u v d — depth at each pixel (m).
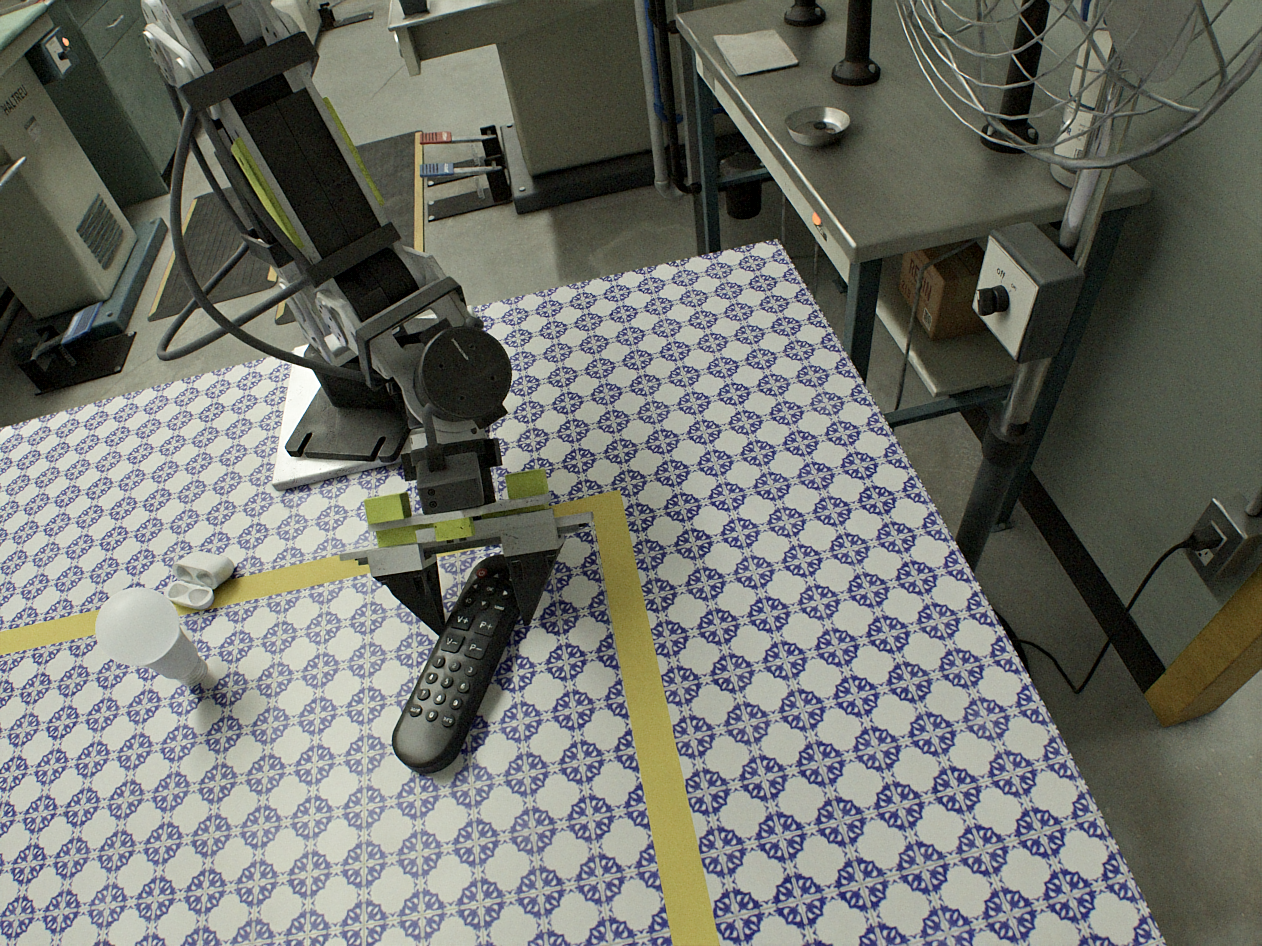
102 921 0.503
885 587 0.597
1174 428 1.065
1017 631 1.376
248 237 0.644
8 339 2.597
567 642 0.606
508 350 0.852
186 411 0.868
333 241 0.541
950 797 0.488
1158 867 1.082
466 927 0.478
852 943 0.441
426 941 0.475
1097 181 0.618
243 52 0.522
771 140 1.126
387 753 0.565
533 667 0.596
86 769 0.585
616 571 0.643
